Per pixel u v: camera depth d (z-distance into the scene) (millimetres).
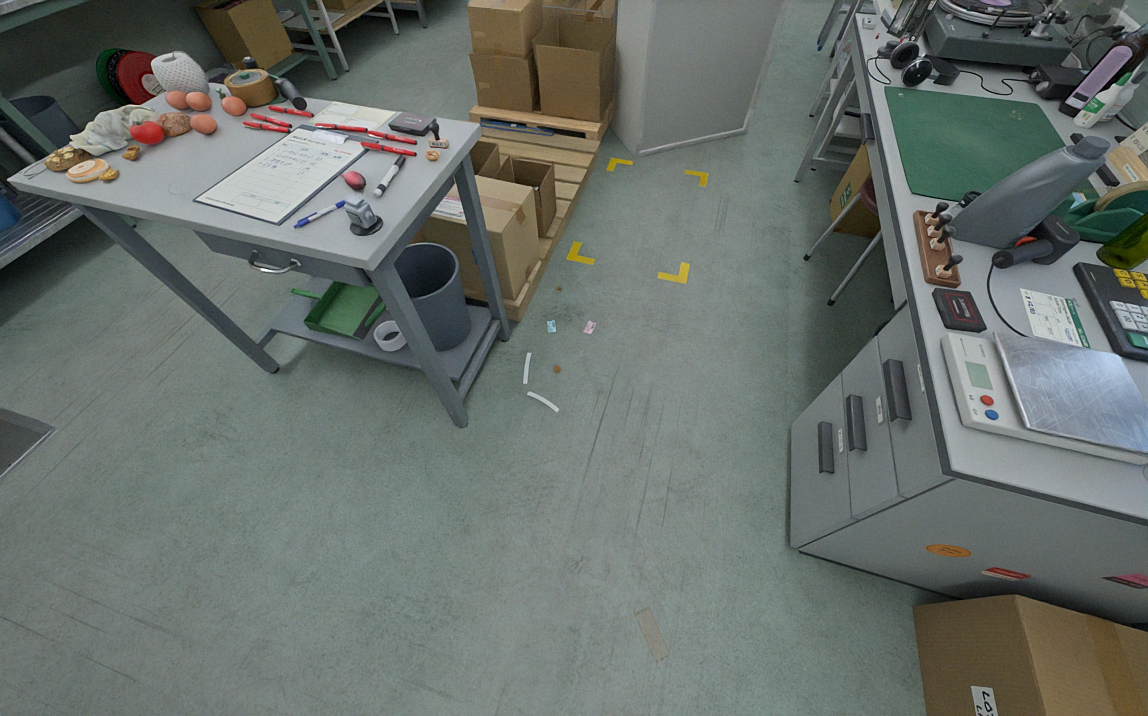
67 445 1467
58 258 2007
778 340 1706
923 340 799
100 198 878
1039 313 827
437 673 1100
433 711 1057
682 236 2069
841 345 1689
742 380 1600
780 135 2595
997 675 894
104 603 1195
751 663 1108
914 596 1192
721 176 2353
